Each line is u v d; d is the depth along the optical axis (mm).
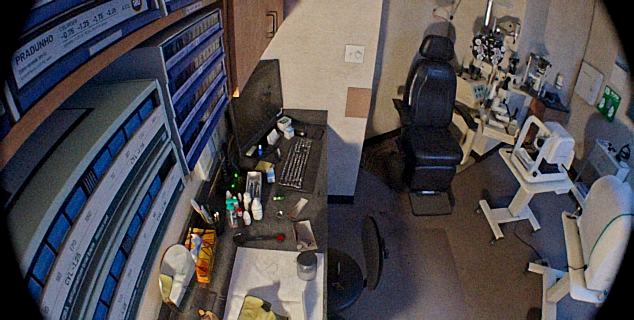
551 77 2864
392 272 1999
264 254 1204
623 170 1742
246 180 1564
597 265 913
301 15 1605
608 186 1026
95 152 244
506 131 2148
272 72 1714
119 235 284
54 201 175
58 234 181
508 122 2263
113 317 233
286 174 1598
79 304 189
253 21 904
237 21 724
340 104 1970
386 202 2576
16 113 126
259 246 1236
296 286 1090
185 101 481
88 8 210
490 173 2952
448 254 2115
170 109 443
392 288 1890
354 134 2114
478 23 2526
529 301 1657
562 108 2772
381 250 1180
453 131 2870
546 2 2193
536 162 1678
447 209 2372
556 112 2813
